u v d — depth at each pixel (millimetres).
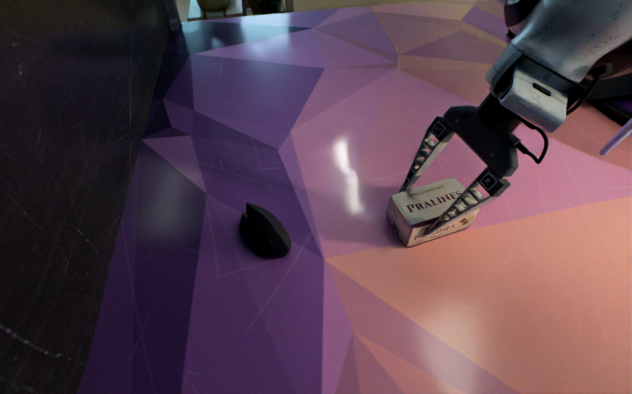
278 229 524
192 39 1064
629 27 332
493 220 591
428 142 525
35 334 376
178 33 1095
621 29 331
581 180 648
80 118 517
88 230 499
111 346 464
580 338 460
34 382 374
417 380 431
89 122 542
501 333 466
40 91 435
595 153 696
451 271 529
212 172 681
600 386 427
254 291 513
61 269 427
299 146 729
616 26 329
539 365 438
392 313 488
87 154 524
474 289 509
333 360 449
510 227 581
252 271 535
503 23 1107
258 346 462
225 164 696
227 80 904
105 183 569
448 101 824
